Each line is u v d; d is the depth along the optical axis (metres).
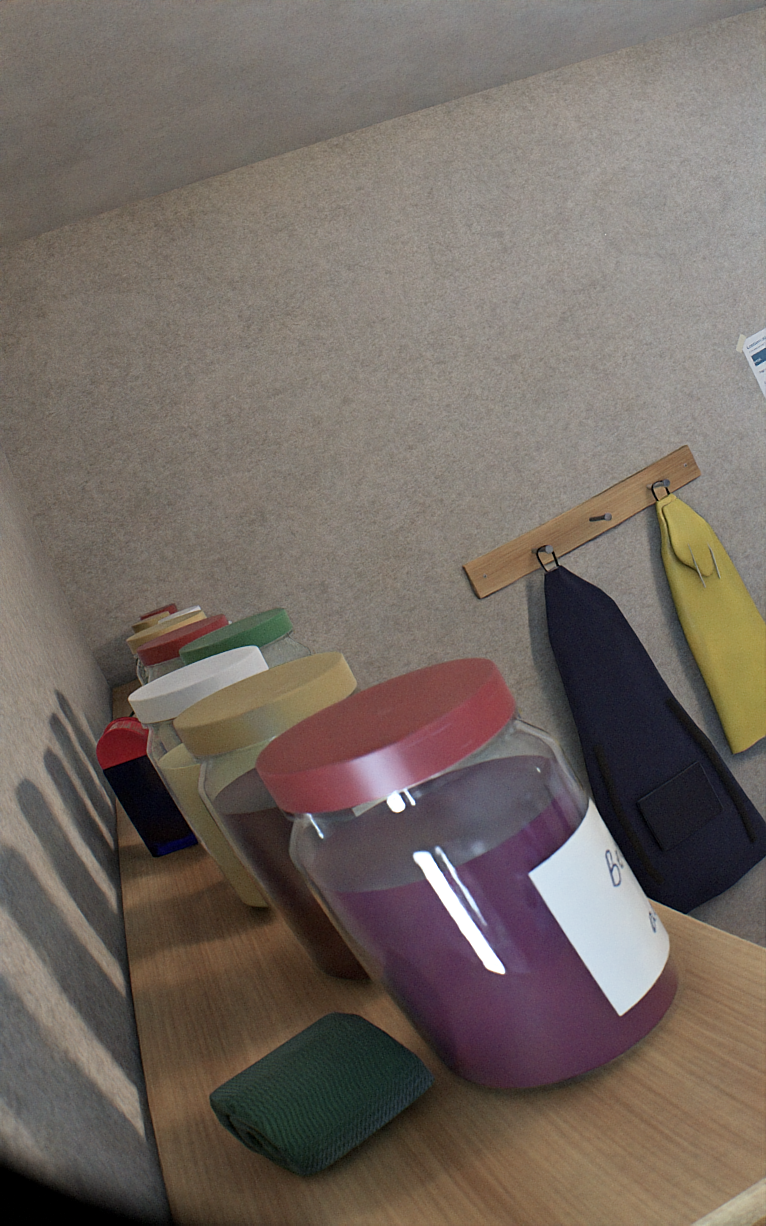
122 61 1.421
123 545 1.754
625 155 2.493
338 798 0.247
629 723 1.891
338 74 1.887
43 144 1.541
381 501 1.976
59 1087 0.195
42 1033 0.222
